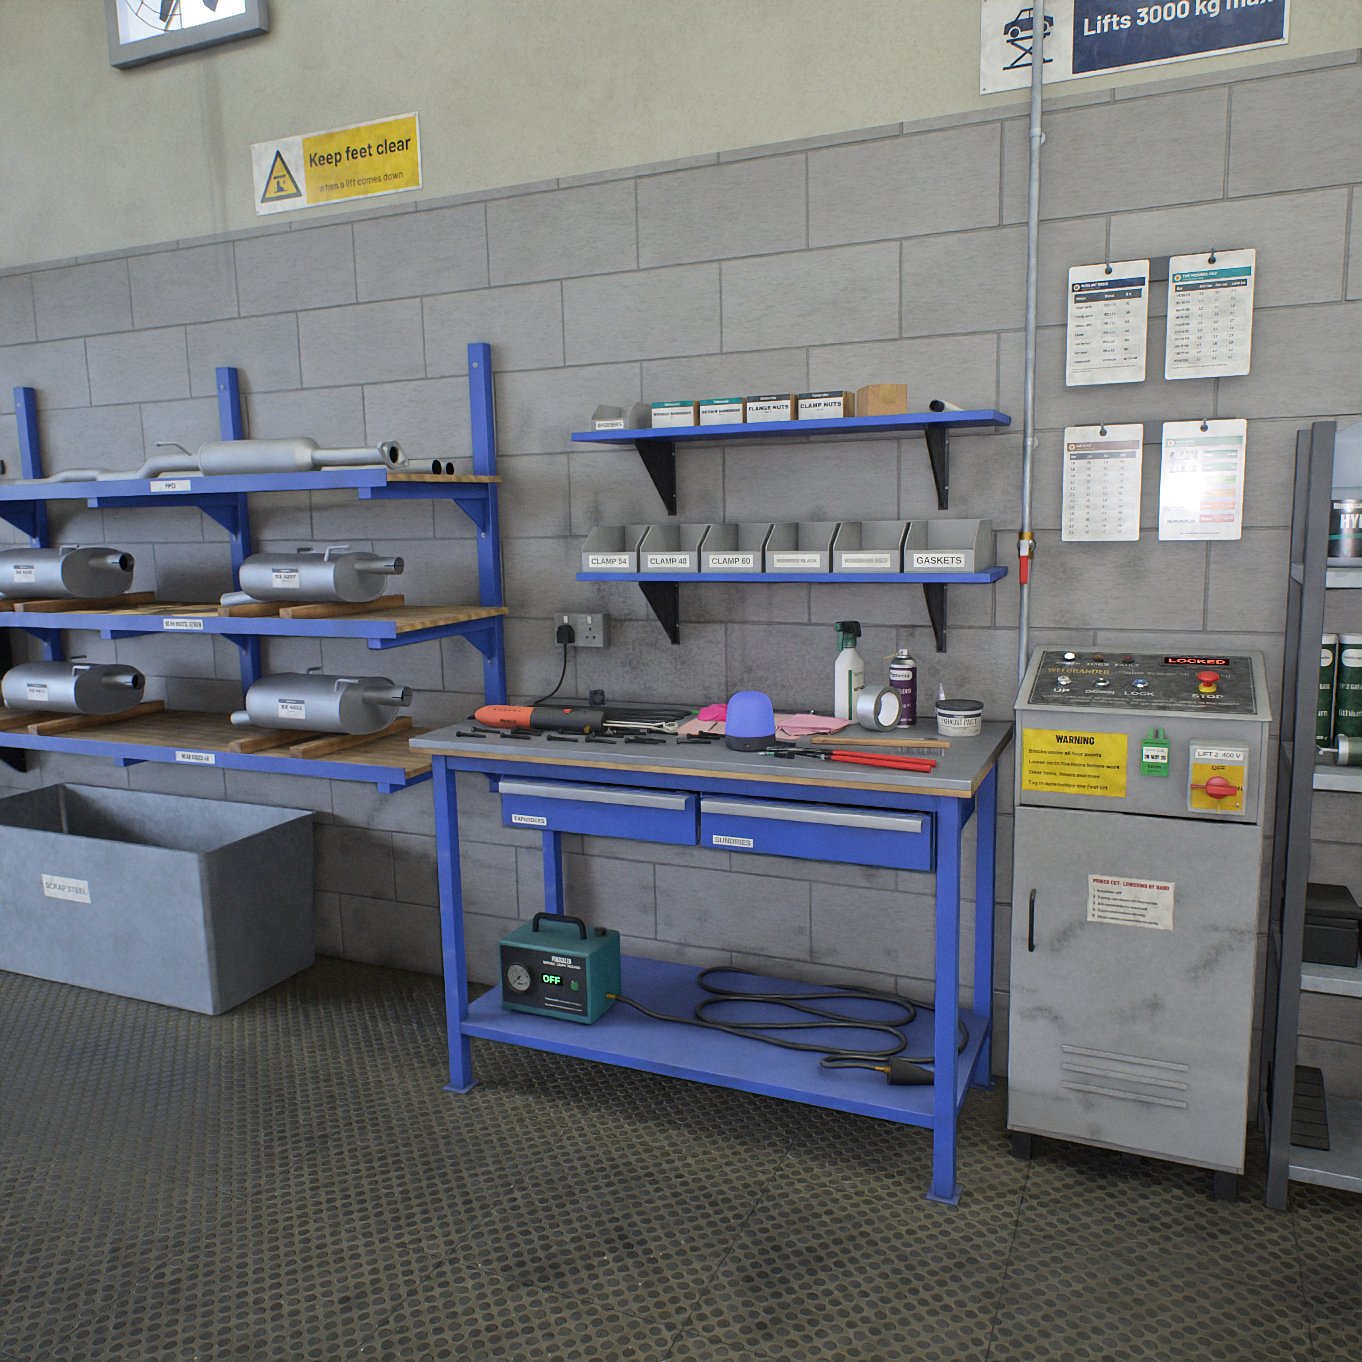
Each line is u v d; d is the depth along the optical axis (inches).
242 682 141.49
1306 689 82.74
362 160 124.66
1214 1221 87.79
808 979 117.34
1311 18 87.59
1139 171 93.96
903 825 86.43
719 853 119.41
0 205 148.62
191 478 113.56
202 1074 114.93
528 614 124.69
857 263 104.48
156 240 138.58
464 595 127.79
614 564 108.19
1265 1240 85.42
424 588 129.90
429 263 123.22
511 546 124.29
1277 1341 75.25
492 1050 118.48
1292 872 84.93
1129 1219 88.29
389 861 138.07
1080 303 96.25
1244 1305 78.66
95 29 137.58
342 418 131.08
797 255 106.64
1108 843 88.96
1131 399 96.76
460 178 120.11
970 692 106.08
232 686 144.41
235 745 117.82
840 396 101.39
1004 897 107.65
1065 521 99.33
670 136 109.99
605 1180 95.12
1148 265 93.71
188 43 130.20
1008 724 104.23
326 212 127.74
